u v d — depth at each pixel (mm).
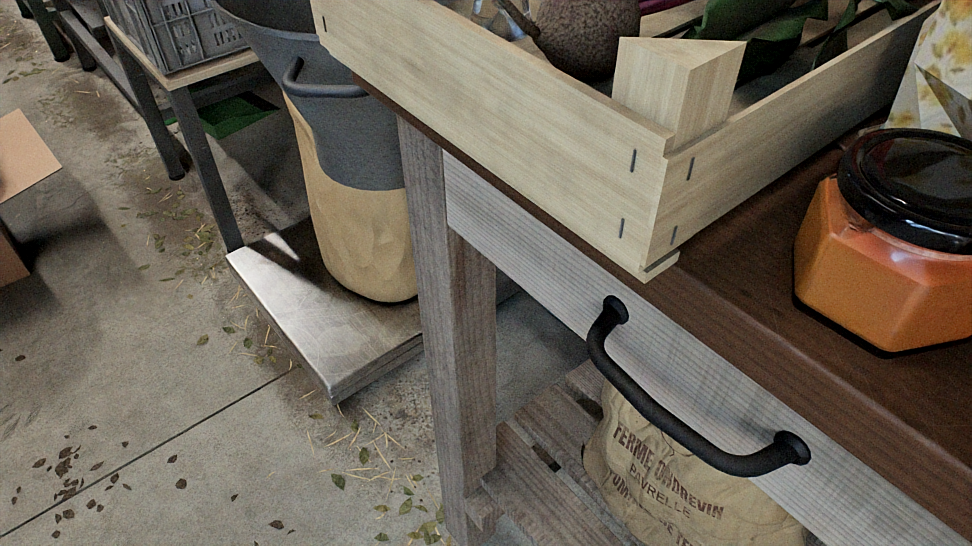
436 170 541
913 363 284
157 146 1698
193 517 1118
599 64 408
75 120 1978
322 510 1125
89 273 1527
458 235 598
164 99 2058
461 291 650
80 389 1302
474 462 888
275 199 1711
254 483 1161
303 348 1268
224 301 1463
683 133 264
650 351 424
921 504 274
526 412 1002
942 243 245
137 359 1352
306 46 608
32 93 2089
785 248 335
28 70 2192
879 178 263
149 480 1166
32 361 1351
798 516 384
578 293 459
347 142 743
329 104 684
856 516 347
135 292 1484
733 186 318
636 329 425
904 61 377
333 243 1288
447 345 705
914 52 342
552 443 965
